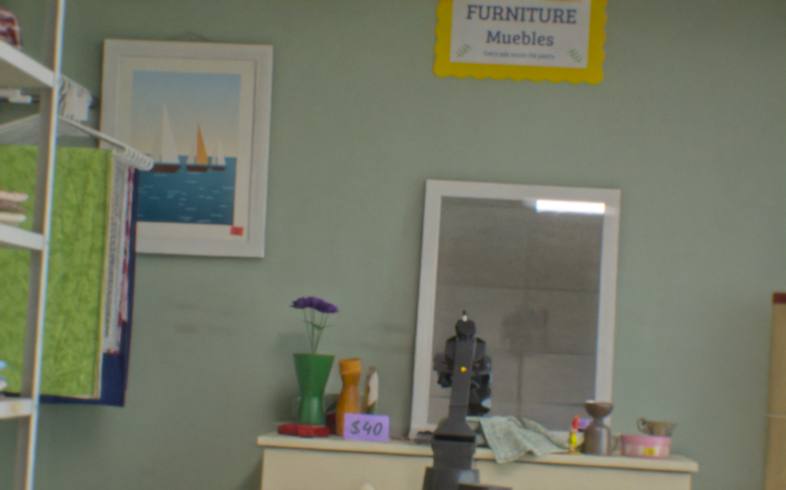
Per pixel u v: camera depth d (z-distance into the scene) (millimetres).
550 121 5521
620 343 5477
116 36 5609
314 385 5307
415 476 5055
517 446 5027
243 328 5542
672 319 5471
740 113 5490
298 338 5532
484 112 5534
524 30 5537
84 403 5361
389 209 5535
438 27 5552
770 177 5476
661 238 5485
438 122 5540
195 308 5554
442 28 5551
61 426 5559
